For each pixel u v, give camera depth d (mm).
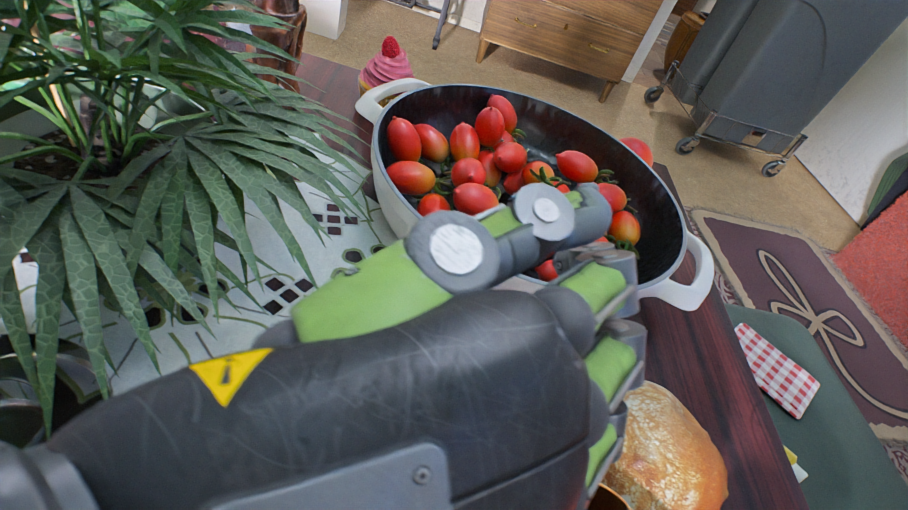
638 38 2123
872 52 1896
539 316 105
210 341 309
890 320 1679
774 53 1893
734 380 420
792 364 713
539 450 99
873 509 586
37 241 213
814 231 2046
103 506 68
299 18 440
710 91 2135
